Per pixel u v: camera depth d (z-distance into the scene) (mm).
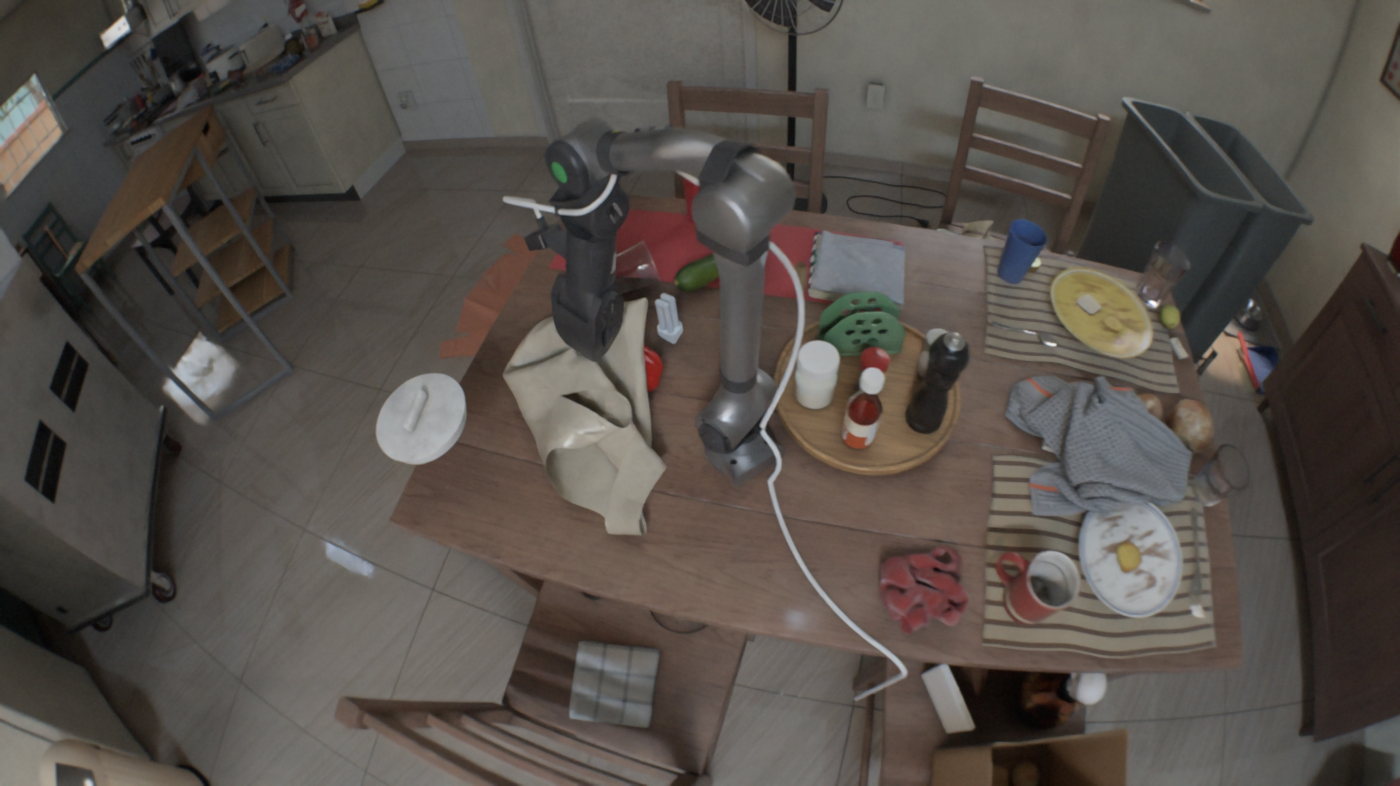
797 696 1270
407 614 1432
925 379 760
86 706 887
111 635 1266
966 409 876
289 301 2329
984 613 678
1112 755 565
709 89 1297
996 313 989
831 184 2485
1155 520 702
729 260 514
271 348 1902
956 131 2261
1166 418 810
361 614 1427
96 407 1264
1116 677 831
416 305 2208
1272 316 1853
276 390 1988
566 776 604
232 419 1910
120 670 1184
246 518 1624
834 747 1180
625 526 741
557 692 914
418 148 3060
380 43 2483
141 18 1957
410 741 494
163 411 1684
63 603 1000
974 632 664
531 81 2564
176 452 1760
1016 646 640
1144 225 1329
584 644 964
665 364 972
